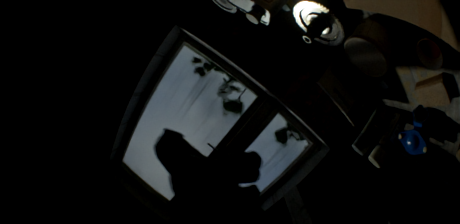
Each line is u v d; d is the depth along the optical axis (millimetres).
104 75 703
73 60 703
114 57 675
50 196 319
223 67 753
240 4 254
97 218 556
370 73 220
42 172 353
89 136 814
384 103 325
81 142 844
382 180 511
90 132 804
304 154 811
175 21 612
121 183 879
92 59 630
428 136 126
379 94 324
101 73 702
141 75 679
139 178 1059
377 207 754
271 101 766
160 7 602
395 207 753
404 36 106
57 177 471
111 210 702
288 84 639
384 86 256
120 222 680
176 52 757
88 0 583
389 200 403
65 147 695
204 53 745
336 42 288
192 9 598
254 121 794
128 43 653
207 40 616
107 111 748
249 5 237
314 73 616
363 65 224
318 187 732
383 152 272
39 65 659
